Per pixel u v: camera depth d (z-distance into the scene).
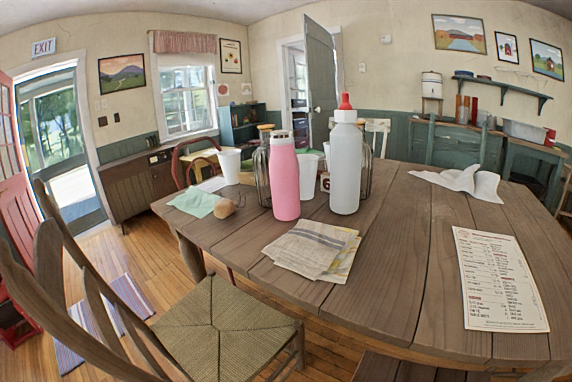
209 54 2.522
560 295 0.115
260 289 1.190
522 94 1.149
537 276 0.188
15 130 0.720
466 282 0.257
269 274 0.356
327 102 2.315
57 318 0.085
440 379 0.276
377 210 0.534
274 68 2.997
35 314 0.063
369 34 2.019
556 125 0.912
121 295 1.032
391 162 0.929
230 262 0.394
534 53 0.814
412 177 0.736
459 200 0.528
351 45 2.212
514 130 1.142
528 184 1.142
